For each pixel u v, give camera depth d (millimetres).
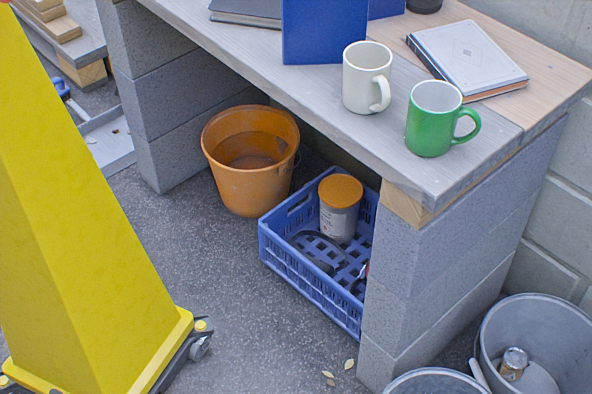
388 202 1116
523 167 1282
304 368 1644
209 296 1782
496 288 1702
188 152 1991
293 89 1171
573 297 1609
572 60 1230
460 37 1241
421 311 1357
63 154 1067
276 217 1778
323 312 1733
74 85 2357
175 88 1808
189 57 1780
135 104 1763
